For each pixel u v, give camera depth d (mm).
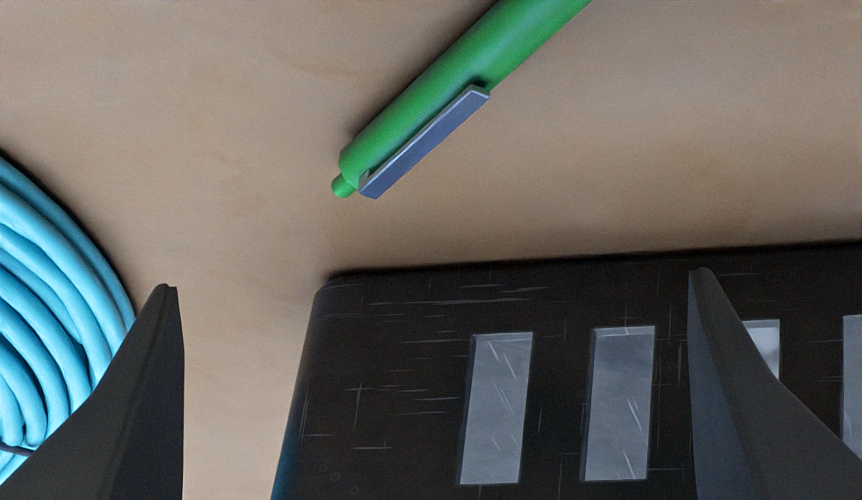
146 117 365
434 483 370
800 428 233
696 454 266
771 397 239
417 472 372
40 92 361
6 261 397
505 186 373
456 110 330
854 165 355
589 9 325
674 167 362
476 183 373
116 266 414
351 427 382
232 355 444
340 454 379
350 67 346
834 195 364
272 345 438
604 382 429
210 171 379
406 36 336
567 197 374
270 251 403
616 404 437
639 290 382
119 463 233
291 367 446
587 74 340
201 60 348
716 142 354
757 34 326
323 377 390
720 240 382
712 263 381
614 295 383
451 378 382
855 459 226
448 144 363
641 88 342
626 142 357
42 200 387
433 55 340
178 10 336
